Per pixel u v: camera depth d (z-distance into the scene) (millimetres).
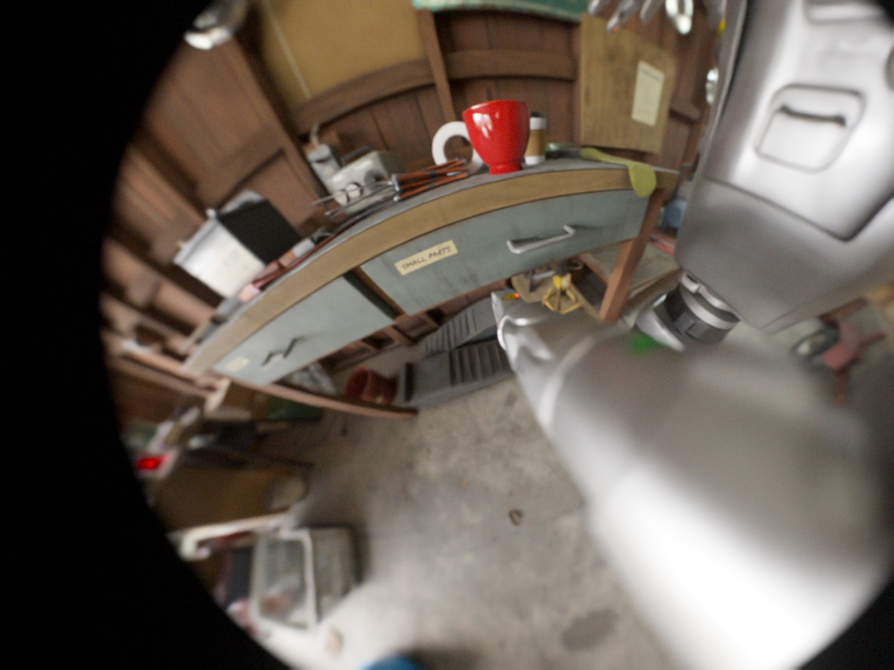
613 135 604
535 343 73
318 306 148
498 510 423
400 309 253
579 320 84
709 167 56
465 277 258
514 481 510
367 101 223
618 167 216
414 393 636
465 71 288
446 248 209
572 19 205
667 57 320
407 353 964
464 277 257
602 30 238
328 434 520
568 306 804
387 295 222
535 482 506
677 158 912
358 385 653
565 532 357
